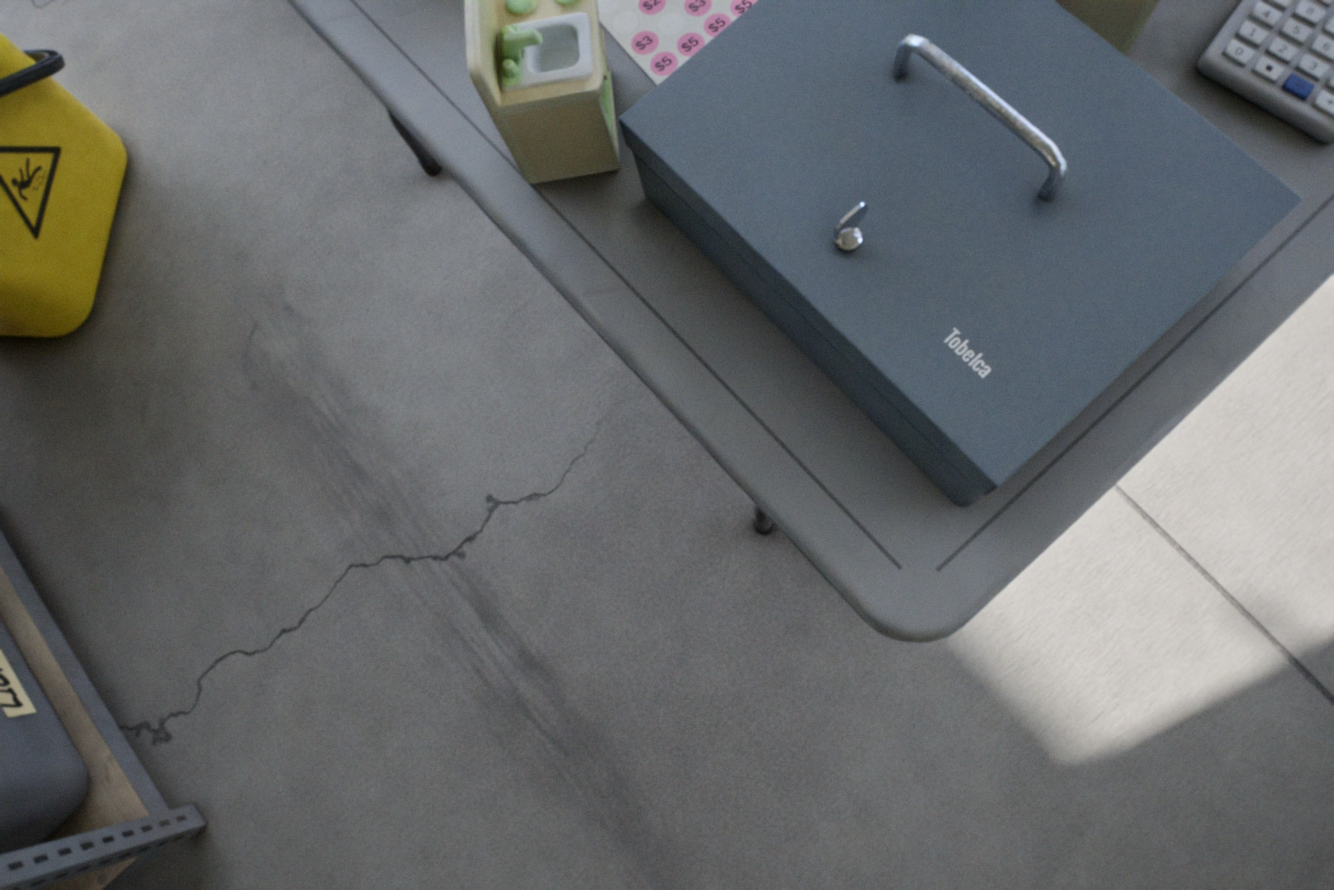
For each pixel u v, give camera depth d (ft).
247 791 4.293
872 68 1.643
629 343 1.917
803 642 4.072
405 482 4.515
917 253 1.554
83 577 4.668
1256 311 1.741
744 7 2.048
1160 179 1.520
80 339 4.989
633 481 4.346
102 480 4.774
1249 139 1.817
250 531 4.582
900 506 1.763
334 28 2.211
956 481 1.616
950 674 3.951
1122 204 1.520
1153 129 1.541
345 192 4.933
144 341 4.921
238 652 4.451
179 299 4.946
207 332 4.872
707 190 1.637
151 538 4.657
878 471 1.783
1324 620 3.768
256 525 4.584
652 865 3.959
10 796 3.537
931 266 1.546
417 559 4.419
